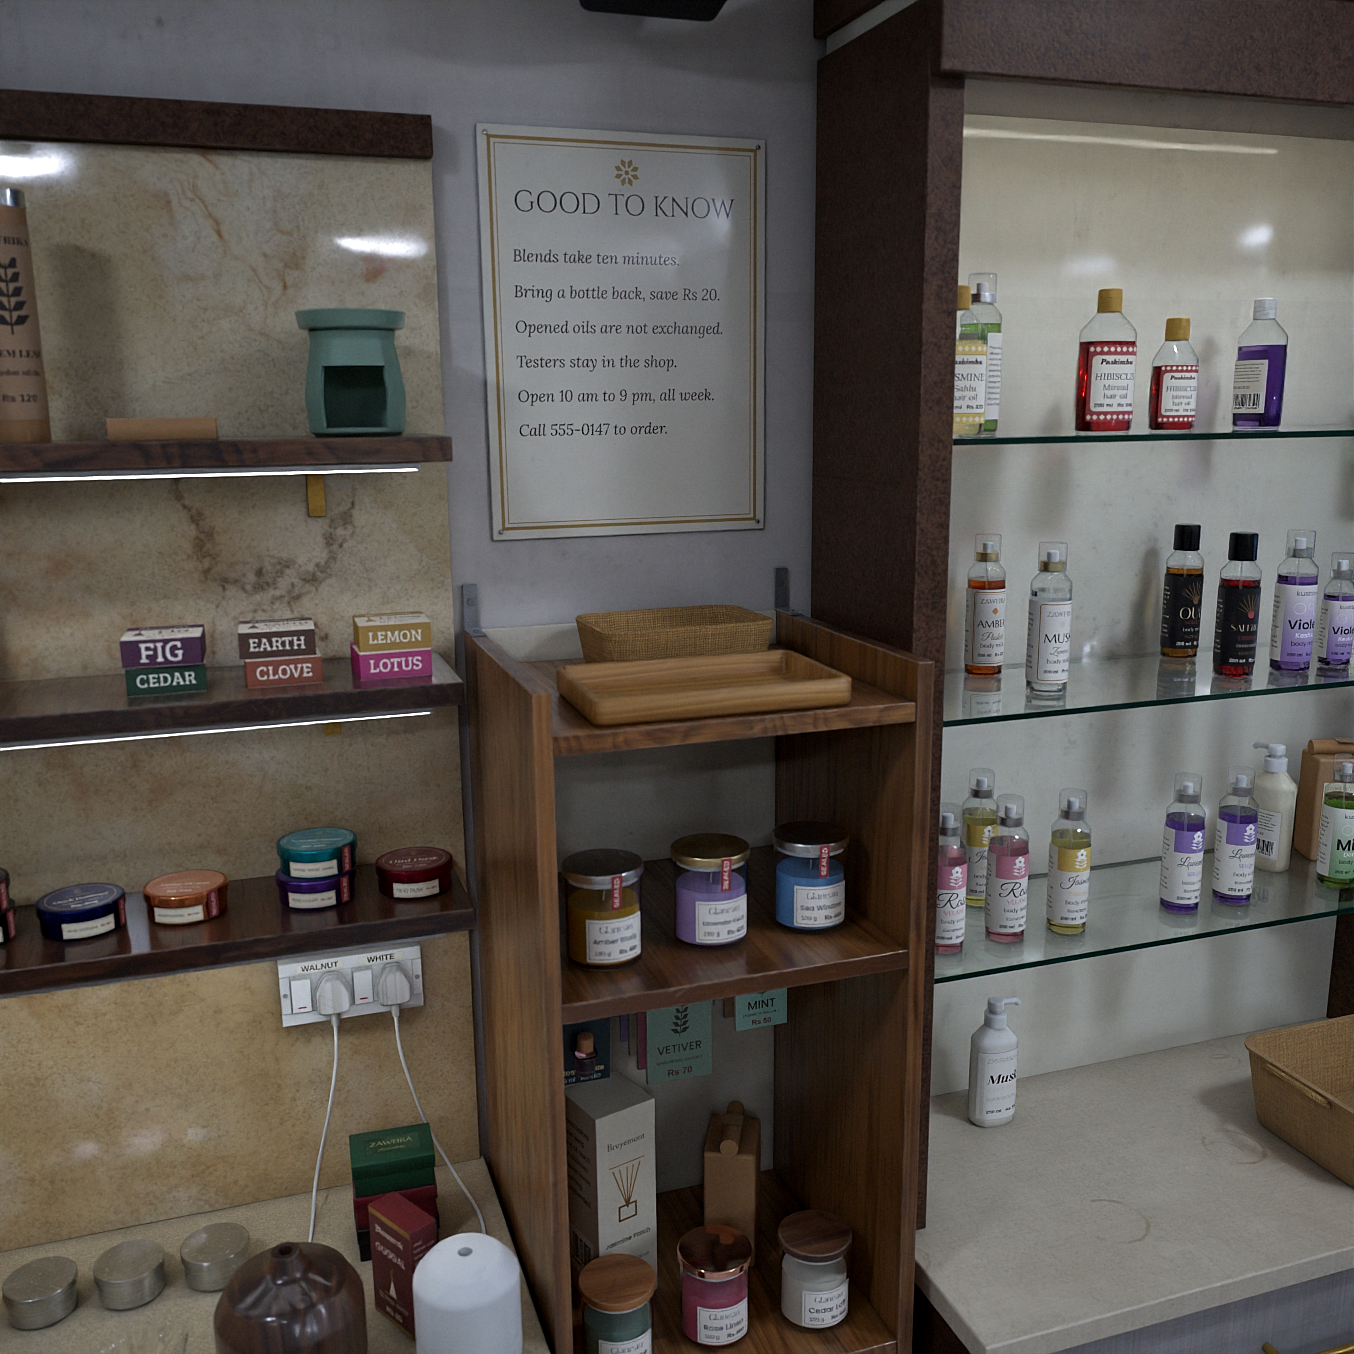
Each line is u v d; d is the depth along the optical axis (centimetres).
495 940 140.7
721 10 140.6
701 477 150.1
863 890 139.0
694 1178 168.2
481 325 139.0
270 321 130.8
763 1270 151.5
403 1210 127.5
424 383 136.9
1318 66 132.8
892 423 133.7
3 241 112.6
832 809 145.0
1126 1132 168.6
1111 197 159.0
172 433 116.4
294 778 140.8
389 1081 151.5
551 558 146.7
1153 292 163.7
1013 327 158.3
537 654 147.1
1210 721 180.6
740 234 145.8
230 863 140.4
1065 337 160.9
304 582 137.0
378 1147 139.4
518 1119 135.6
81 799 134.1
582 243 140.3
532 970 121.5
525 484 143.5
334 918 129.7
